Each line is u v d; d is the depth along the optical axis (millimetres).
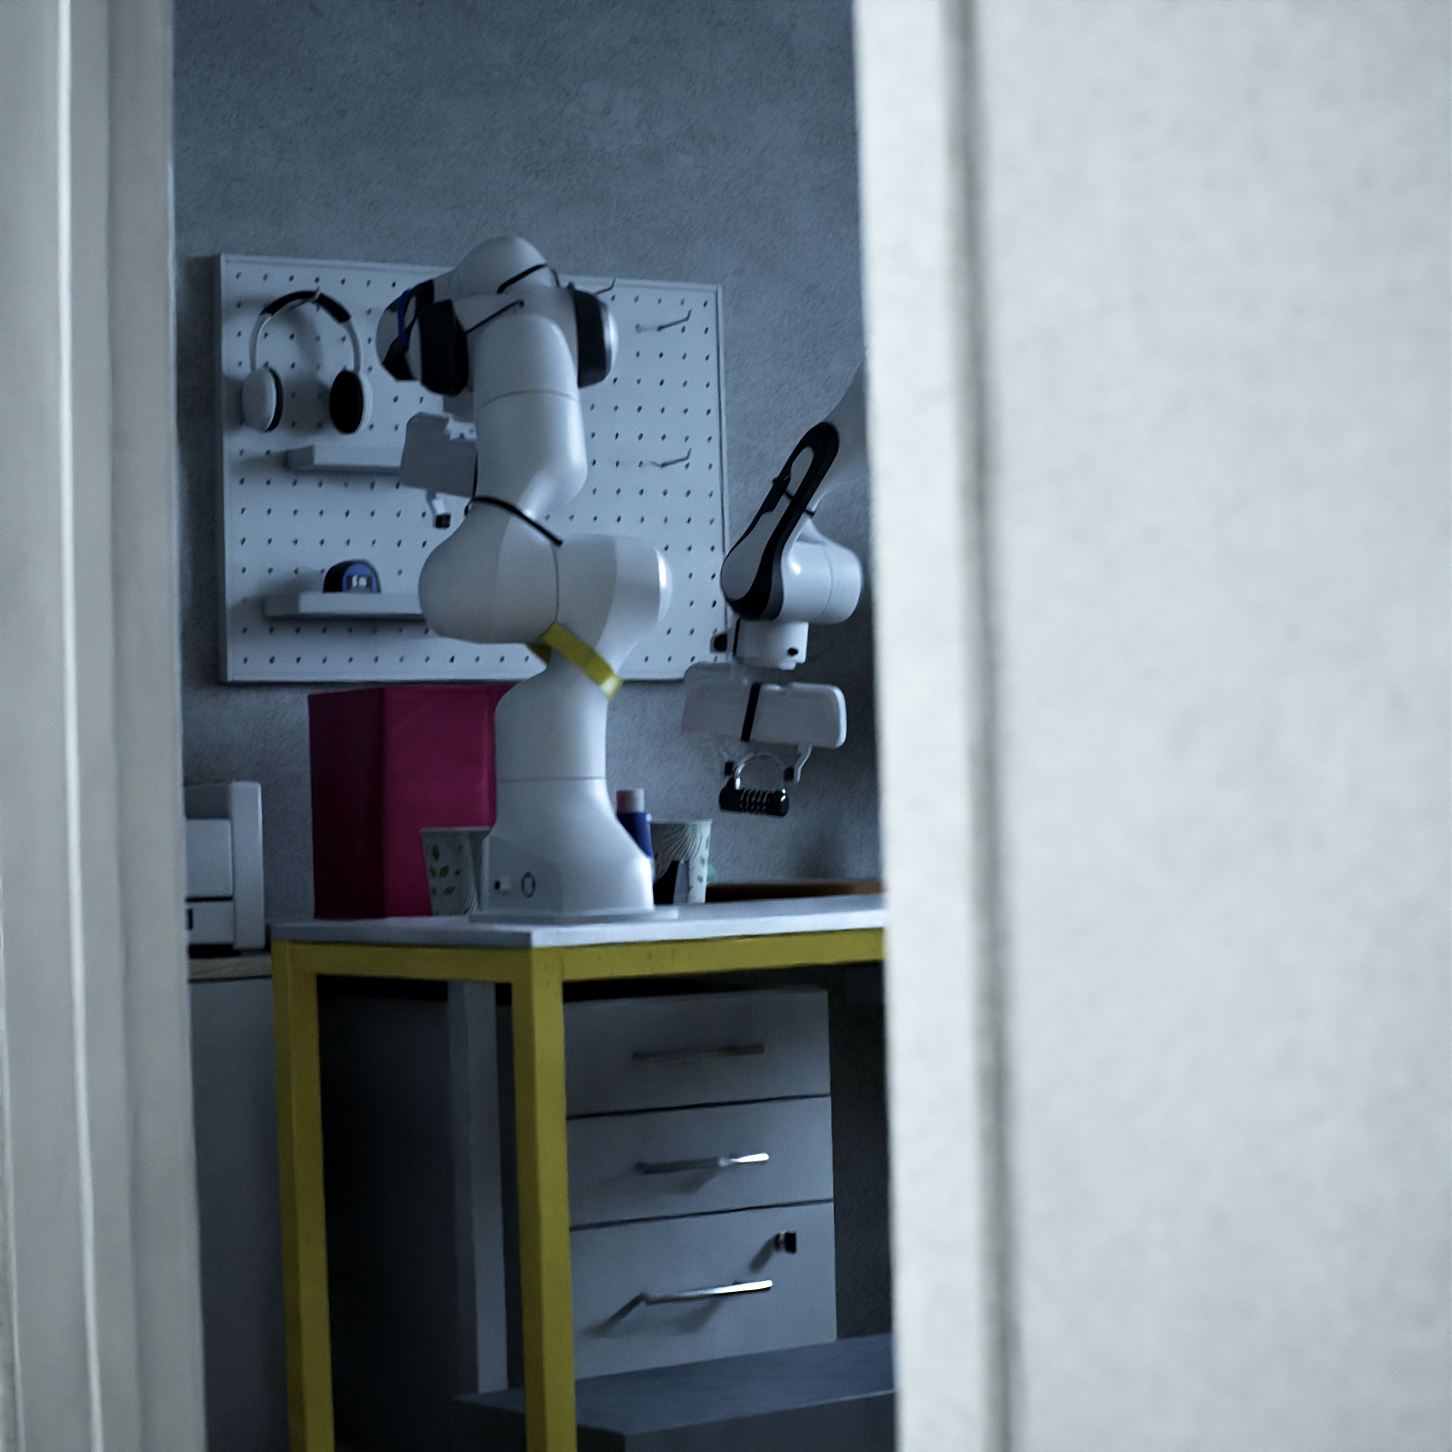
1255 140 1209
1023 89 1313
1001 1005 1330
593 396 4795
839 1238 5006
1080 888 1292
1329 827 1184
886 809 1369
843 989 5026
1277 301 1202
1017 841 1322
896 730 1363
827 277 5057
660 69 4907
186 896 3999
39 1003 2135
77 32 2157
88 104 2160
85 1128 2138
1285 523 1200
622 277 4859
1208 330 1231
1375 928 1166
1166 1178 1253
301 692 4557
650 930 3345
